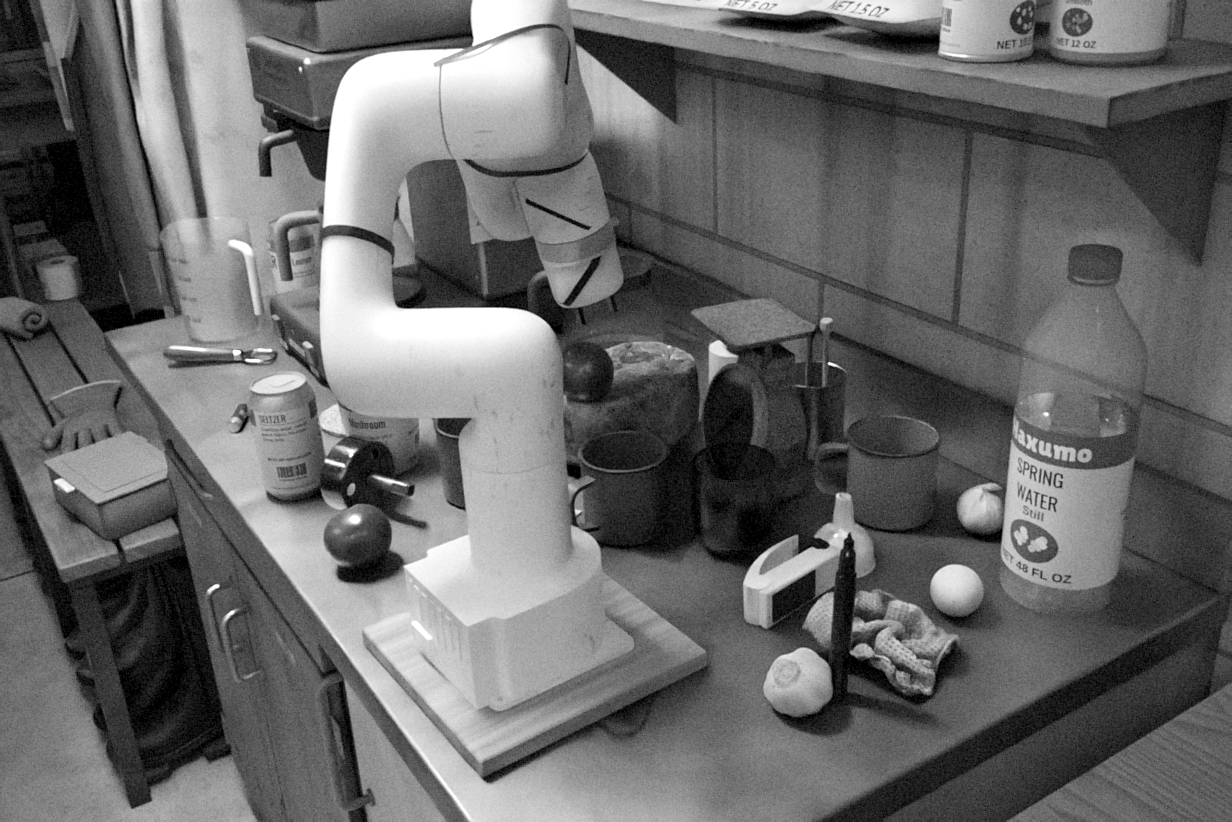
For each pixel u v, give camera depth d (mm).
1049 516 988
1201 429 1039
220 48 1841
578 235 1163
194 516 1753
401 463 1304
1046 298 1141
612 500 1130
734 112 1463
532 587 930
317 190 2031
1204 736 887
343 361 872
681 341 1613
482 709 923
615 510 1134
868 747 892
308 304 1598
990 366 1222
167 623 2294
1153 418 1077
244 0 1866
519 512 906
